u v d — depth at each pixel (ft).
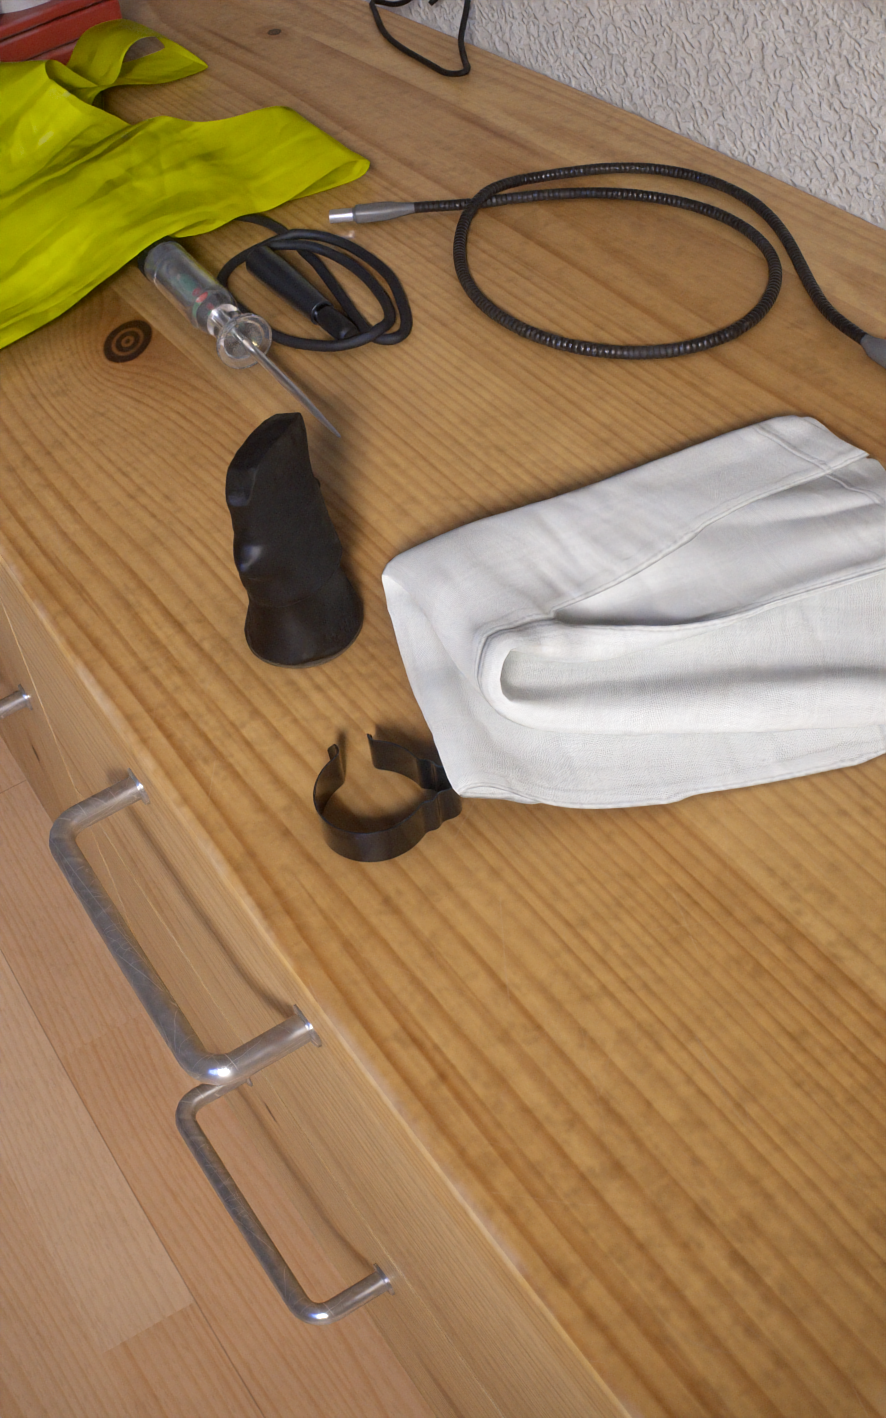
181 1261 2.778
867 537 1.493
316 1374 2.559
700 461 1.644
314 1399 2.521
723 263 2.068
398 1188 1.504
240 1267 2.751
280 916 1.322
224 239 2.345
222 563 1.721
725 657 1.420
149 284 2.268
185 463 1.886
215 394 1.999
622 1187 1.069
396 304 2.109
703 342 1.893
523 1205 1.071
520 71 2.702
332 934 1.298
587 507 1.587
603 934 1.252
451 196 2.344
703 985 1.195
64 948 3.430
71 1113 3.079
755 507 1.563
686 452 1.664
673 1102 1.117
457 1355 1.710
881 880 1.242
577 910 1.276
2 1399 2.590
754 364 1.866
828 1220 1.016
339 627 1.559
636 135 2.425
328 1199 2.092
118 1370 2.613
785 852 1.285
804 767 1.346
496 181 2.286
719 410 1.802
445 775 1.381
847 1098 1.090
